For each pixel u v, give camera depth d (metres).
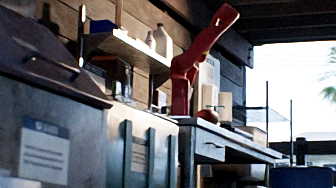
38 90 2.096
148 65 4.644
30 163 2.039
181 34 5.790
